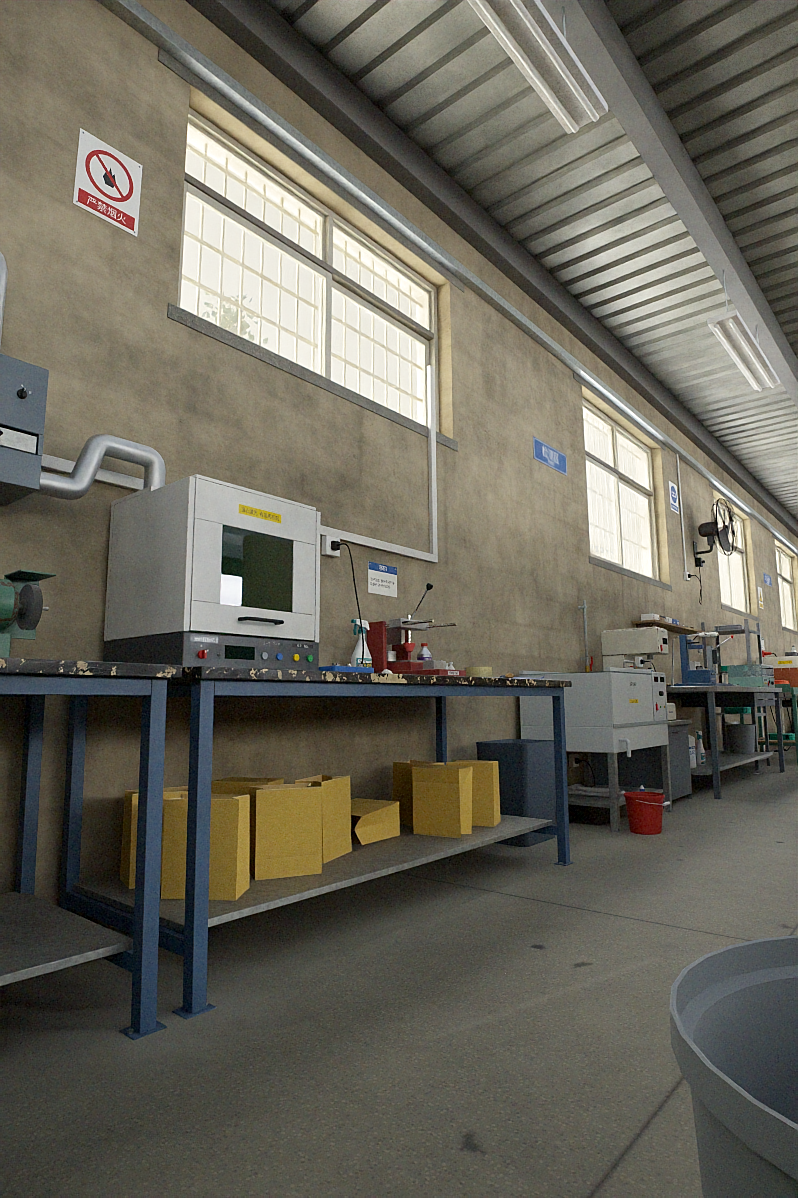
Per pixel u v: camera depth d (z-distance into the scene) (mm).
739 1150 378
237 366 2783
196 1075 1291
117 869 2195
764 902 2359
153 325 2497
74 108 2329
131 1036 1435
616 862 2991
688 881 2657
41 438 1909
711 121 3661
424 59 3266
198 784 1621
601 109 2724
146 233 2510
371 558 3300
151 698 1551
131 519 2163
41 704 1991
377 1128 1126
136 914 1499
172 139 2638
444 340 4070
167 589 1981
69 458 2209
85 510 2234
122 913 1787
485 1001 1615
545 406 4914
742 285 4645
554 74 2566
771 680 6433
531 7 2304
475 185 4152
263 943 2019
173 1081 1269
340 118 3353
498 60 3309
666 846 3298
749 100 3482
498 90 3442
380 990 1684
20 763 2003
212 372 2683
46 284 2201
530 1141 1087
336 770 2985
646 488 6658
